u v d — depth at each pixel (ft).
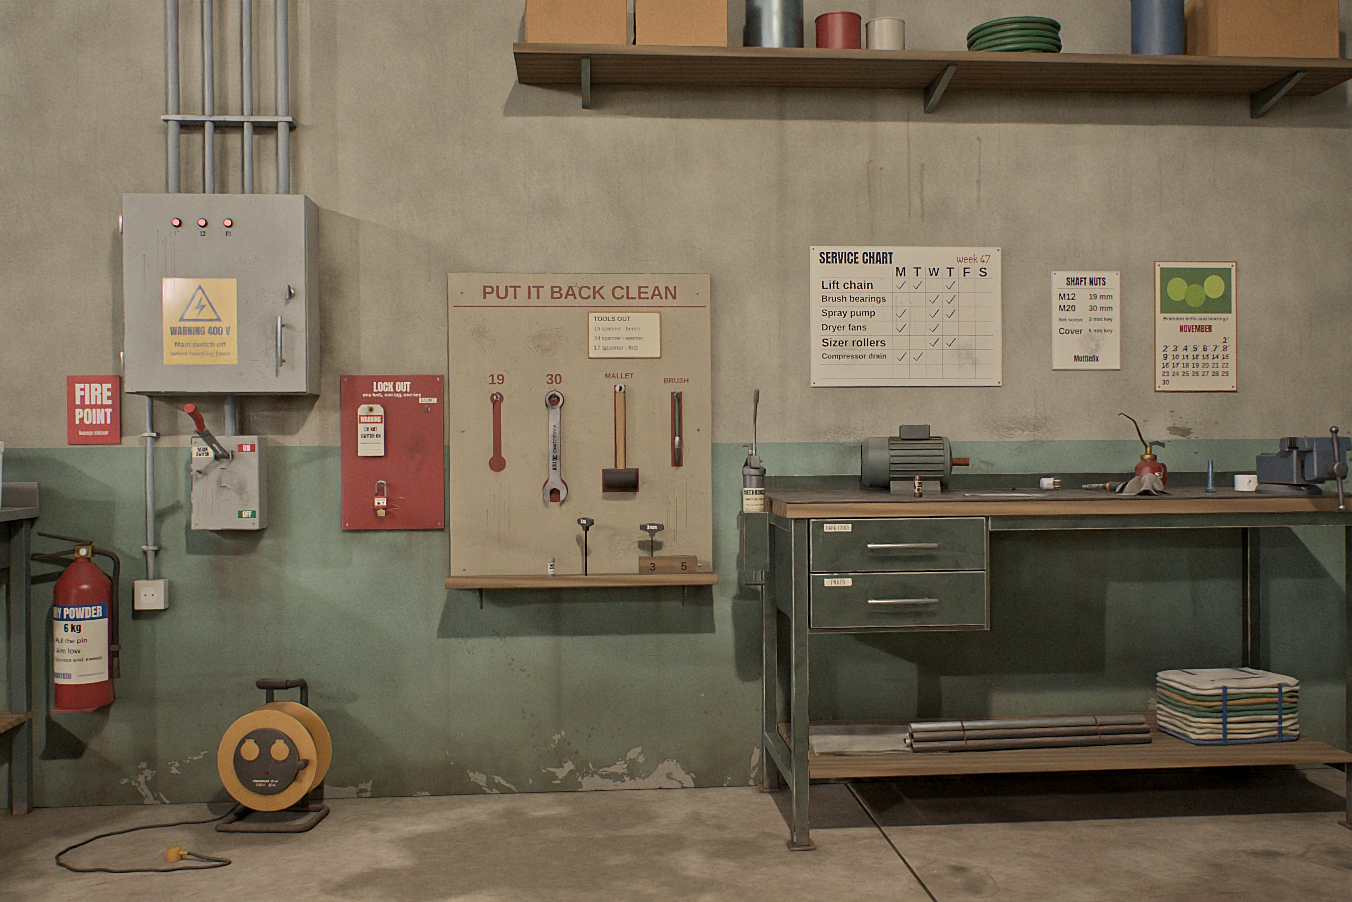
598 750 11.954
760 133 12.043
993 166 12.237
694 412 11.877
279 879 9.565
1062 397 12.311
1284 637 12.519
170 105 11.387
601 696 11.953
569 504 11.784
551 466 11.691
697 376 11.877
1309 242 12.512
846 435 12.134
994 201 12.240
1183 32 11.687
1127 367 12.364
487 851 10.186
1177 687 11.173
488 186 11.830
